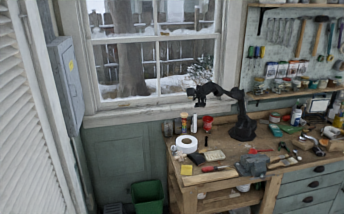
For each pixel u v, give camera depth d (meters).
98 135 1.733
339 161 1.566
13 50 0.661
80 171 1.517
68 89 1.138
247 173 1.333
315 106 1.851
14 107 0.642
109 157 1.830
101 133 1.731
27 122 0.698
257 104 1.922
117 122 1.703
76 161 1.494
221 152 1.532
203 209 1.560
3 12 0.636
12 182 0.577
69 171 1.007
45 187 0.772
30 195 0.658
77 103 1.293
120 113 1.647
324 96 1.853
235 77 1.783
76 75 1.343
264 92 1.839
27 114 0.730
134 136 1.805
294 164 1.414
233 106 1.893
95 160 1.820
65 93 1.109
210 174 1.332
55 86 1.003
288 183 1.538
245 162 1.298
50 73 0.952
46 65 0.855
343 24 1.738
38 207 0.719
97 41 1.487
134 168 1.930
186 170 1.381
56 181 0.912
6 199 0.529
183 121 1.686
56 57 1.032
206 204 1.599
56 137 0.921
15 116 0.650
